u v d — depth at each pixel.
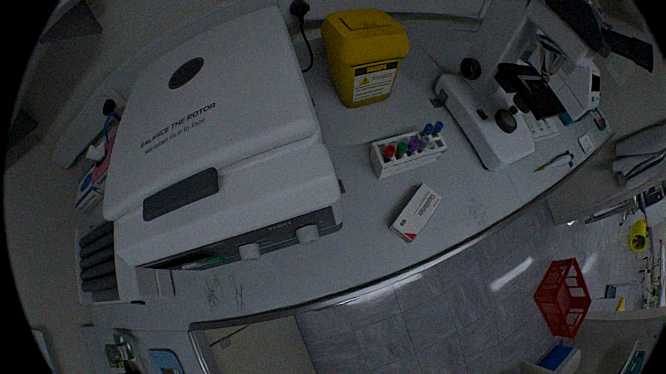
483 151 0.391
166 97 0.182
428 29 0.512
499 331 1.020
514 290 1.110
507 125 0.361
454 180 0.404
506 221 0.361
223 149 0.156
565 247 1.182
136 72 0.276
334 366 0.996
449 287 1.148
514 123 0.365
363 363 1.003
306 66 0.509
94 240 0.261
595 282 1.021
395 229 0.348
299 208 0.185
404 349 1.029
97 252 0.247
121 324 0.270
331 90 0.477
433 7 0.406
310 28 0.453
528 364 0.802
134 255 0.157
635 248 0.916
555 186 0.388
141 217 0.161
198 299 0.322
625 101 0.356
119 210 0.142
